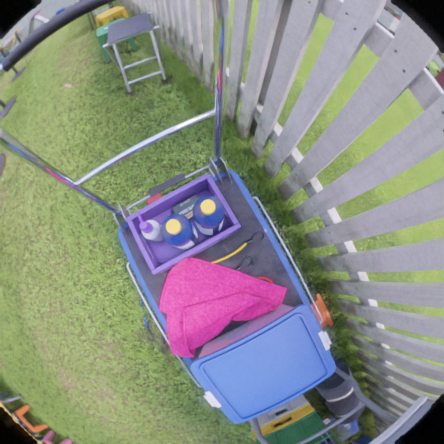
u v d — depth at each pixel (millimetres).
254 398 479
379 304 857
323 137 490
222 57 304
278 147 740
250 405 474
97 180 992
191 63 989
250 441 726
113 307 872
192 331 673
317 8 217
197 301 701
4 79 1342
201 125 1045
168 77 1130
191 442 719
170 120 1061
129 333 855
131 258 743
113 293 882
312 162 598
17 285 873
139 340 856
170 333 689
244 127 907
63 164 1004
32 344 805
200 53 831
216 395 482
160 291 721
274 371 498
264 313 668
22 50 95
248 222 770
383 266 468
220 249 751
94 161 1003
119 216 735
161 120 1035
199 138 1039
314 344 509
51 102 1117
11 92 1205
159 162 1013
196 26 658
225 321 676
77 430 668
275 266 742
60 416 681
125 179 996
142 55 1175
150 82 1119
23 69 1294
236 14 423
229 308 685
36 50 1401
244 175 998
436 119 161
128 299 892
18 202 971
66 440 555
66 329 846
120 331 856
